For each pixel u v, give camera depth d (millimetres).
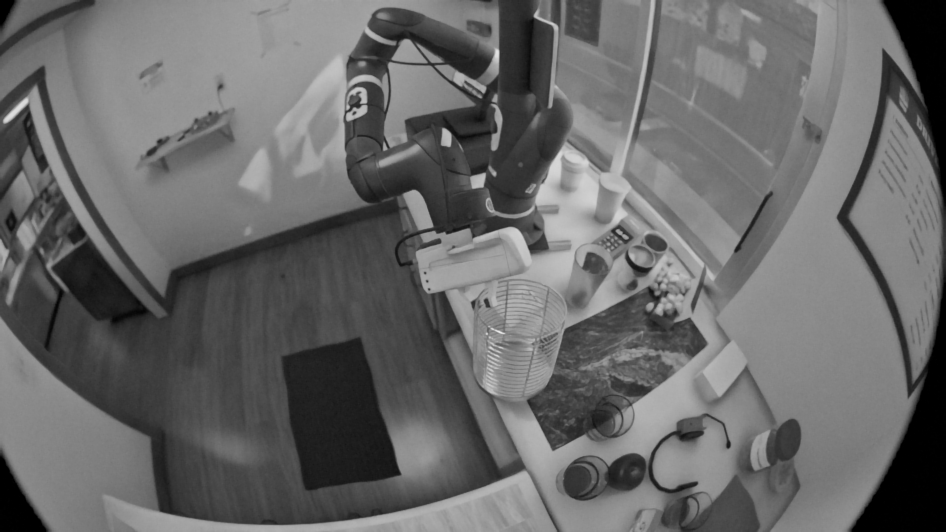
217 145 1614
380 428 1376
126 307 1633
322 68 1593
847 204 218
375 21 629
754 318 525
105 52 769
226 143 1636
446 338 1578
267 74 1478
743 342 562
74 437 402
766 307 484
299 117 1743
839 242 256
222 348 1660
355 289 1979
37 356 354
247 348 1674
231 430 1293
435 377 1575
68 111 719
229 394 1448
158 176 1516
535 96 585
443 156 518
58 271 1061
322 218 2306
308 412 1421
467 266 546
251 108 1570
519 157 691
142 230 1671
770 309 471
